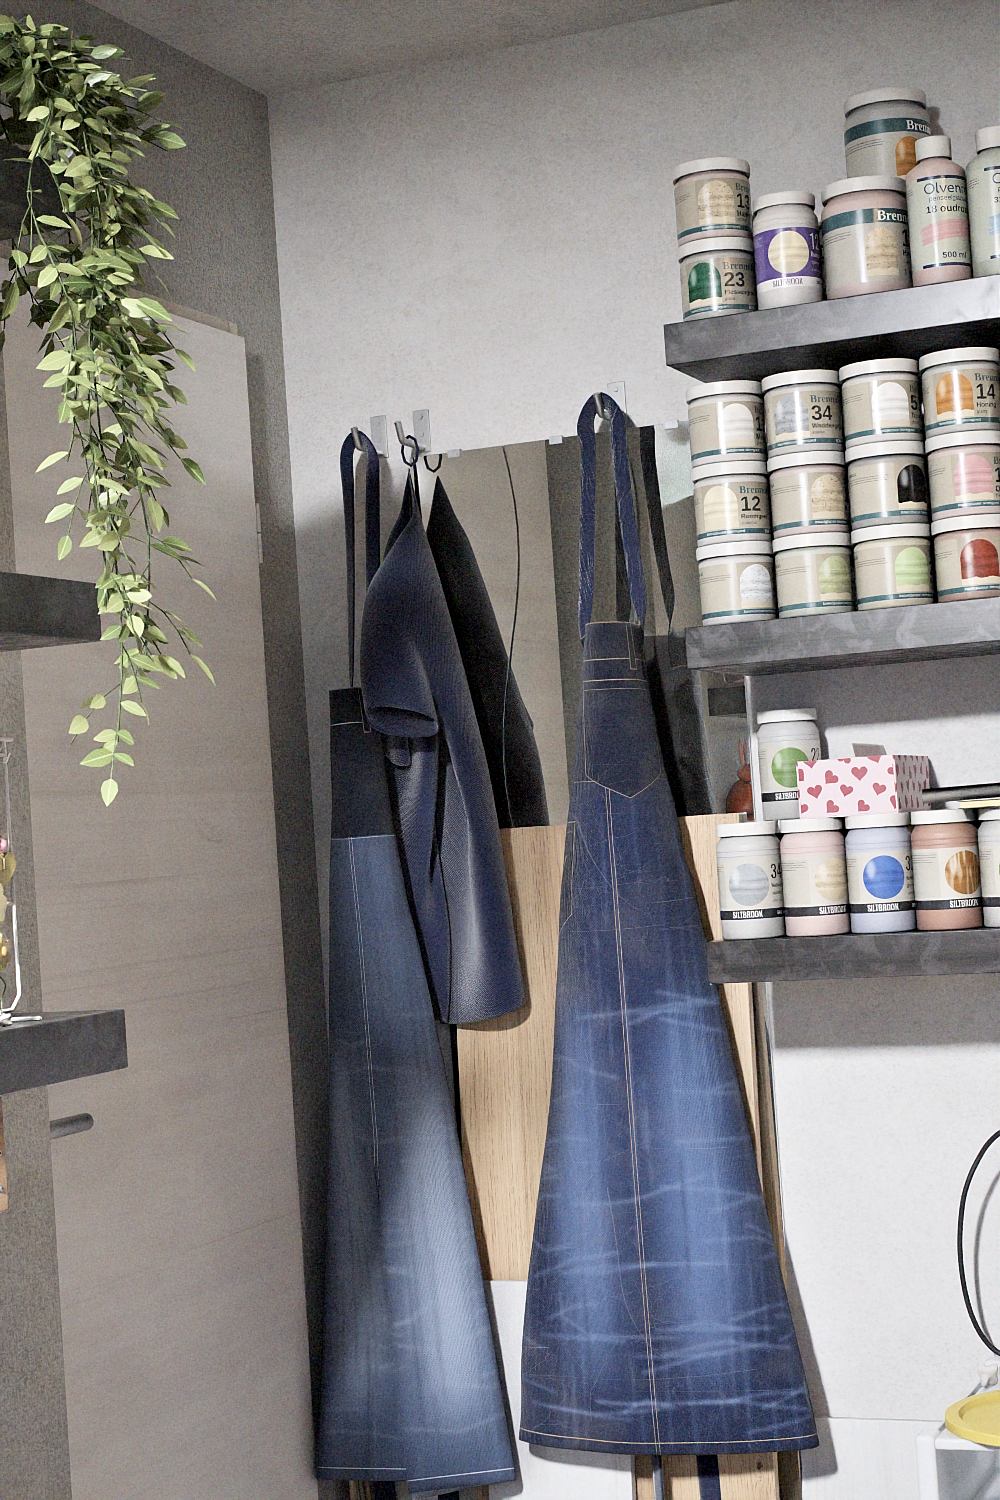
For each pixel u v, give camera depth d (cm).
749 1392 299.0
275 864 322.7
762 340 286.7
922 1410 304.9
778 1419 298.7
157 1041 292.2
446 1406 312.5
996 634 275.7
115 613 290.7
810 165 311.4
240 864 314.0
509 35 323.0
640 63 320.5
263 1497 307.3
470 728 317.2
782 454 287.3
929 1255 304.7
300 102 340.2
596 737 304.2
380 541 335.0
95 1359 274.9
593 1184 303.8
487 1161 322.9
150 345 200.6
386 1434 317.2
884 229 282.9
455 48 326.9
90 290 202.0
